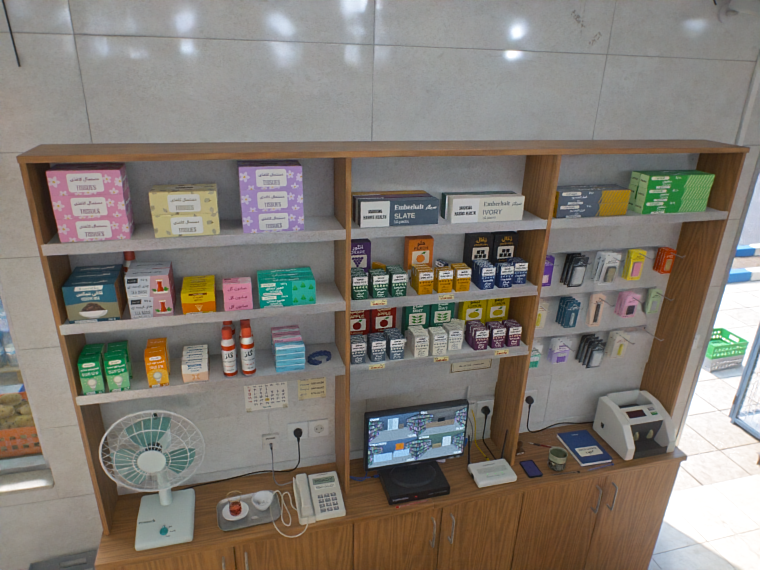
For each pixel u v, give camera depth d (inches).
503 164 82.35
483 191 79.73
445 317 87.53
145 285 67.56
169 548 77.83
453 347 85.06
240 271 78.05
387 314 84.51
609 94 82.99
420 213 74.36
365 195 75.16
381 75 73.18
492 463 94.57
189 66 66.82
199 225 67.27
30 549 87.15
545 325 96.42
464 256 85.68
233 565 82.08
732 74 87.31
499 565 98.60
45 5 60.72
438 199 74.25
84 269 70.71
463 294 79.75
